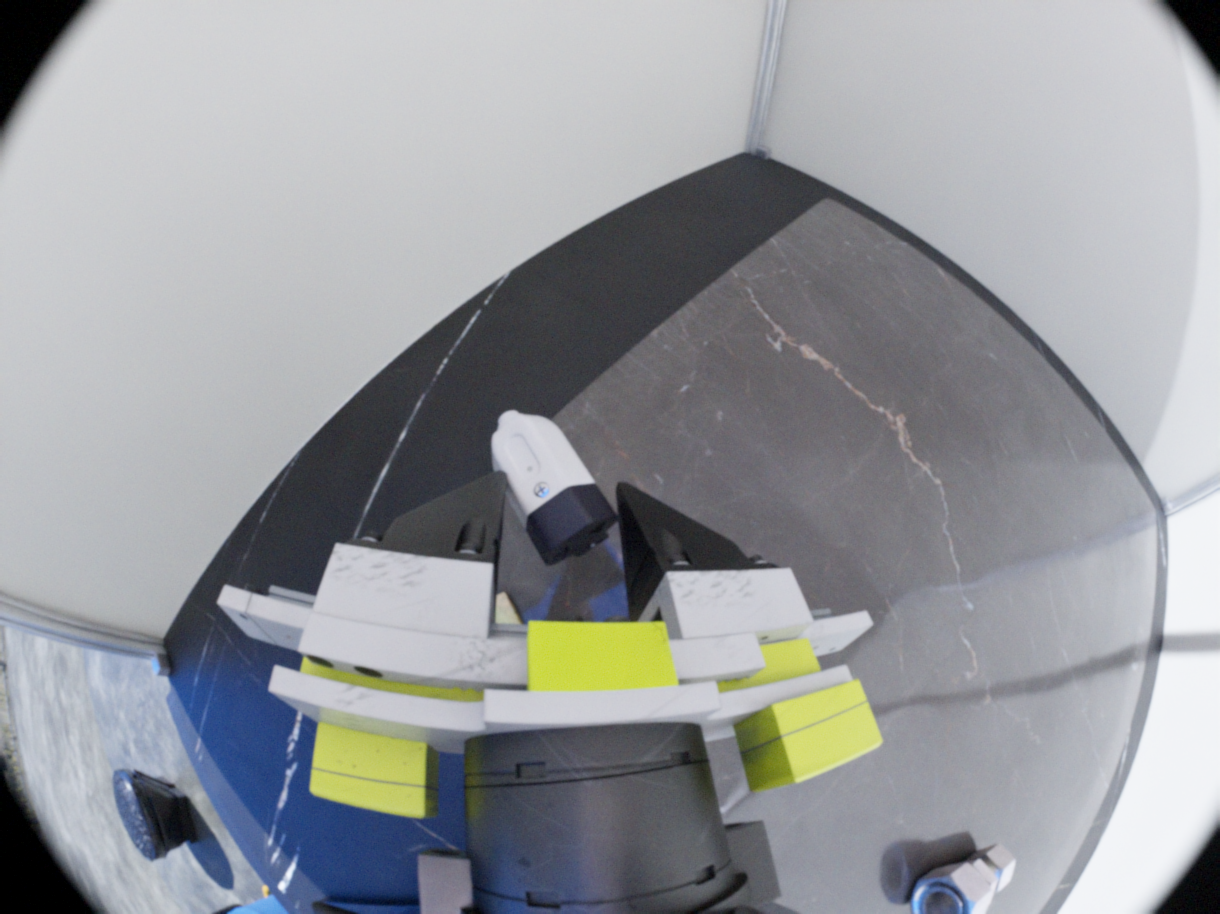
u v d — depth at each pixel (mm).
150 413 132
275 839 119
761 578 107
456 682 66
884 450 265
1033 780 123
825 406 282
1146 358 186
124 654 121
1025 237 277
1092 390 294
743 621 93
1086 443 263
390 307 277
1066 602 191
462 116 204
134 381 112
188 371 150
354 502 254
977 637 195
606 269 353
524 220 325
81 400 75
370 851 136
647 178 403
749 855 52
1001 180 255
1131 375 220
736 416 279
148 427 134
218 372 173
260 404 219
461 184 249
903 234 410
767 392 288
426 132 194
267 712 175
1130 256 150
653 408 282
